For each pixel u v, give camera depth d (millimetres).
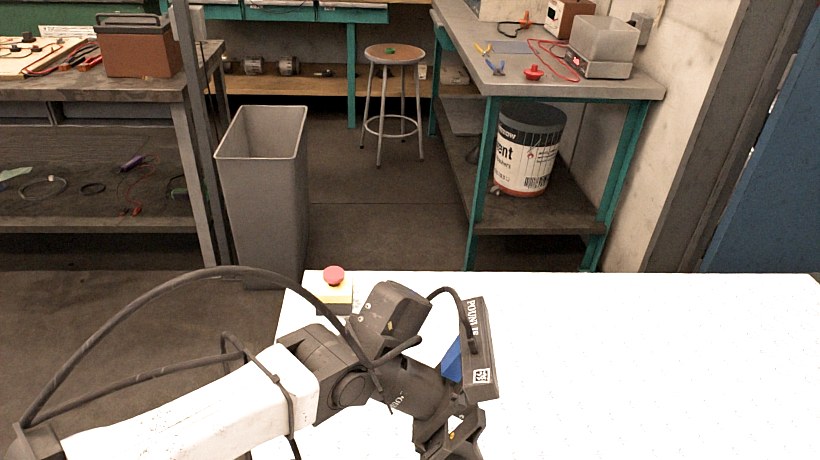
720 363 901
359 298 1002
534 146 2198
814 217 1831
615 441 764
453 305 998
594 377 864
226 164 1802
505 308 997
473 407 620
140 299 327
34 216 2074
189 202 2214
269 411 409
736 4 1496
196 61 1698
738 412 815
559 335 942
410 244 2483
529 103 2374
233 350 1883
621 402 823
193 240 2432
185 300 2090
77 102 1850
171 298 2096
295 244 2033
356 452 732
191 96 1747
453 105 3309
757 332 969
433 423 532
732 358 911
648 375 872
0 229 2019
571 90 1815
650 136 1961
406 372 533
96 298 2074
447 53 4042
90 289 2117
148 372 394
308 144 3356
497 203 2321
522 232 2175
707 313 1009
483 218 2211
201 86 1753
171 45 1792
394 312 502
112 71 1772
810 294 1071
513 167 2300
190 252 2355
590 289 1055
